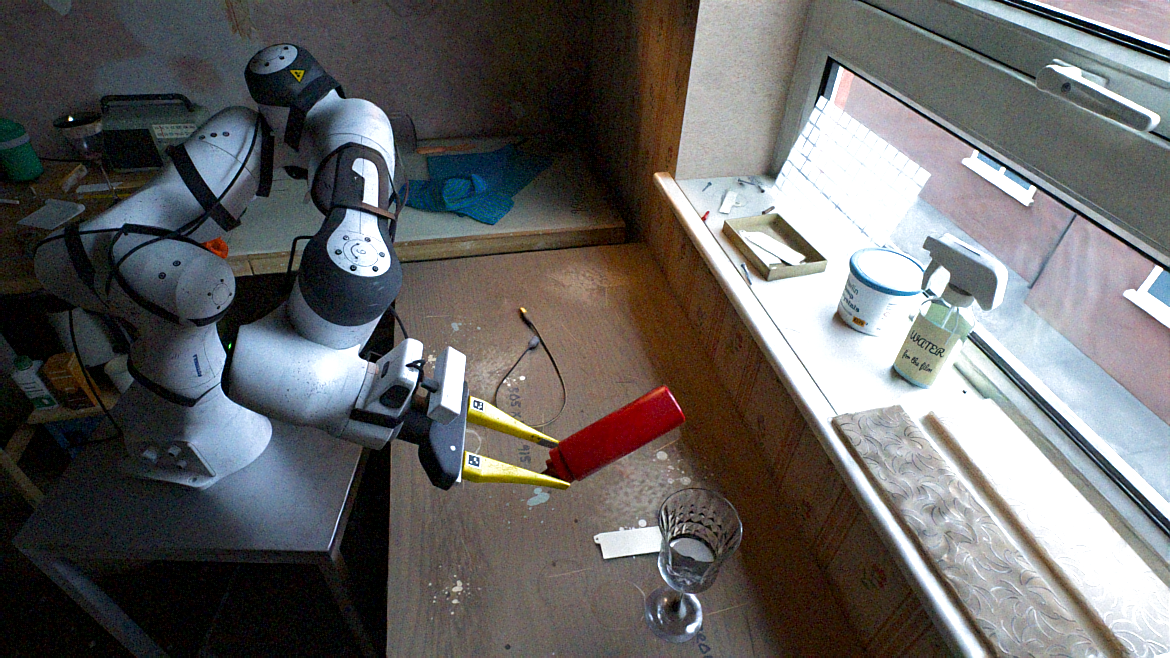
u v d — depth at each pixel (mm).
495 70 1677
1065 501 616
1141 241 552
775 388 859
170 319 720
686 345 1102
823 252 987
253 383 582
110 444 963
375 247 623
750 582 762
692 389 1017
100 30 1409
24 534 837
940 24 771
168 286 700
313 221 1370
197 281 715
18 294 1162
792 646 704
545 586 747
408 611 716
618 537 799
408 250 1325
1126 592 541
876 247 845
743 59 1037
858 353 801
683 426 955
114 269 697
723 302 1002
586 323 1137
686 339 1114
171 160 800
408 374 608
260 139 861
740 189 1143
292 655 1215
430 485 852
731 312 976
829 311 867
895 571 640
